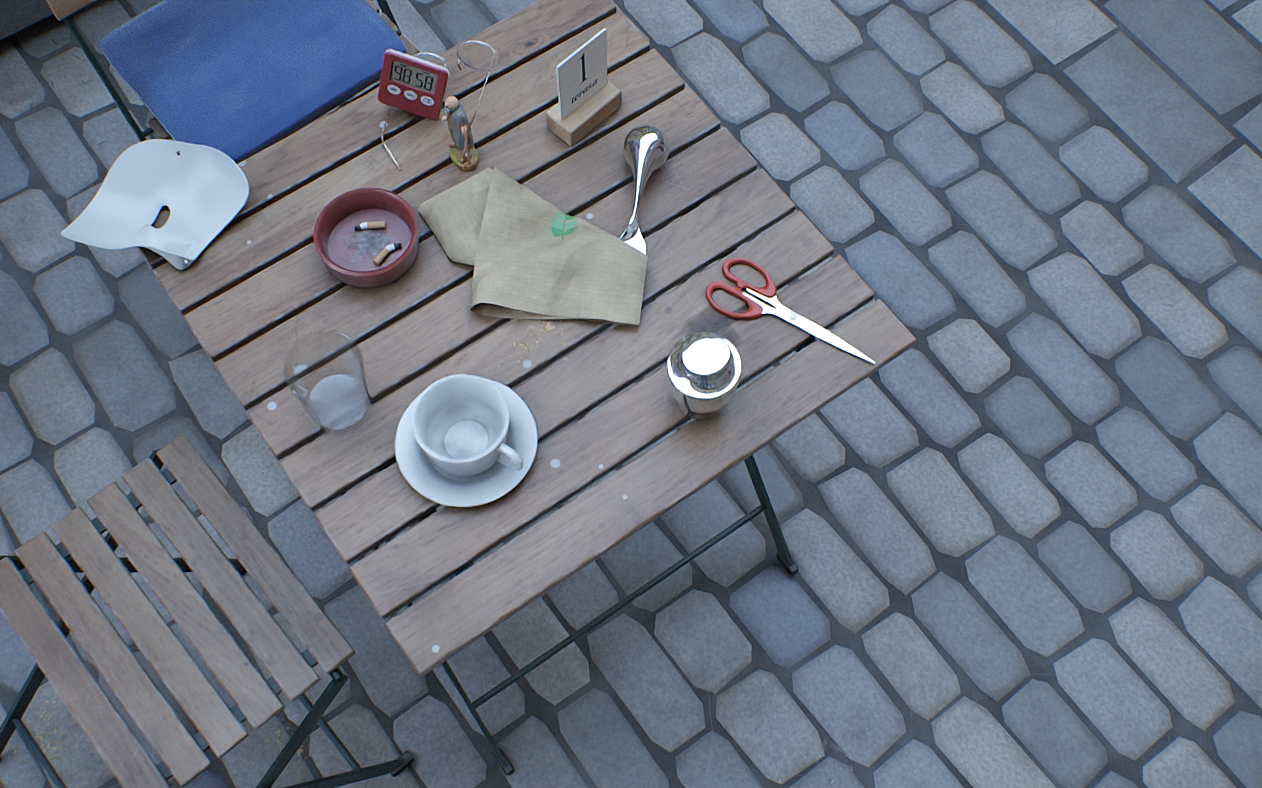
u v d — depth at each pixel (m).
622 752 2.000
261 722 1.543
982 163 2.438
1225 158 2.446
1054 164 2.431
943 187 2.416
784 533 2.140
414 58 1.503
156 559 1.620
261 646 1.578
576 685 2.043
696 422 1.426
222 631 1.585
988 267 2.342
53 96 2.480
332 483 1.394
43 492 2.158
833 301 1.487
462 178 1.548
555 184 1.546
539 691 2.039
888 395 2.248
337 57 1.876
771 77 2.504
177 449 1.679
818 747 2.007
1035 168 2.427
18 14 2.456
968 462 2.192
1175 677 2.051
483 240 1.492
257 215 1.525
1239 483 2.182
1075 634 2.082
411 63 1.504
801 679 2.045
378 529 1.374
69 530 1.634
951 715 2.025
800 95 2.489
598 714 2.023
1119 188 2.410
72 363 2.259
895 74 2.509
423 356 1.455
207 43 1.884
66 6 1.739
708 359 1.340
